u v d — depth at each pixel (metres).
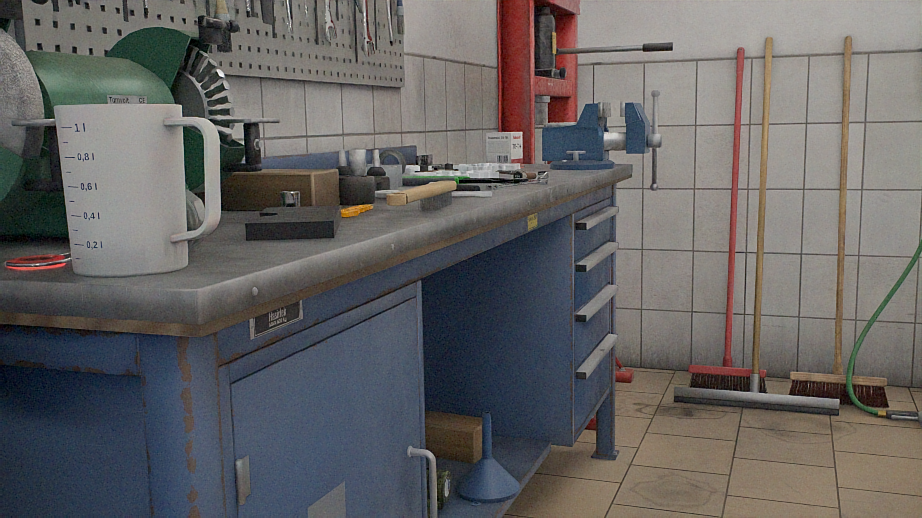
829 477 2.609
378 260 1.070
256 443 0.922
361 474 1.153
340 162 1.820
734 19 3.464
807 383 3.241
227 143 1.308
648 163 3.647
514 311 2.278
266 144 2.166
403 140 2.915
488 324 2.306
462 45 3.400
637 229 3.700
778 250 3.533
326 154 2.362
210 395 0.838
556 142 2.470
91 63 1.098
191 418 0.812
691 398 3.297
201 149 1.265
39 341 0.858
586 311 2.296
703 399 3.284
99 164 0.799
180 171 0.849
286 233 1.060
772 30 3.426
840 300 3.243
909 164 3.339
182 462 0.818
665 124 3.603
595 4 3.625
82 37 1.575
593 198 2.419
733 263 3.379
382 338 1.198
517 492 1.957
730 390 3.327
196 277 0.809
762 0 3.422
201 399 0.825
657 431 3.012
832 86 3.385
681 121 3.581
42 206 1.062
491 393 2.332
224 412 0.868
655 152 2.425
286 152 2.251
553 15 3.334
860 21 3.324
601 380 2.606
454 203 1.498
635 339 3.771
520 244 2.247
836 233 3.455
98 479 0.921
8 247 1.039
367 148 2.673
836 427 3.024
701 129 3.560
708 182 3.581
